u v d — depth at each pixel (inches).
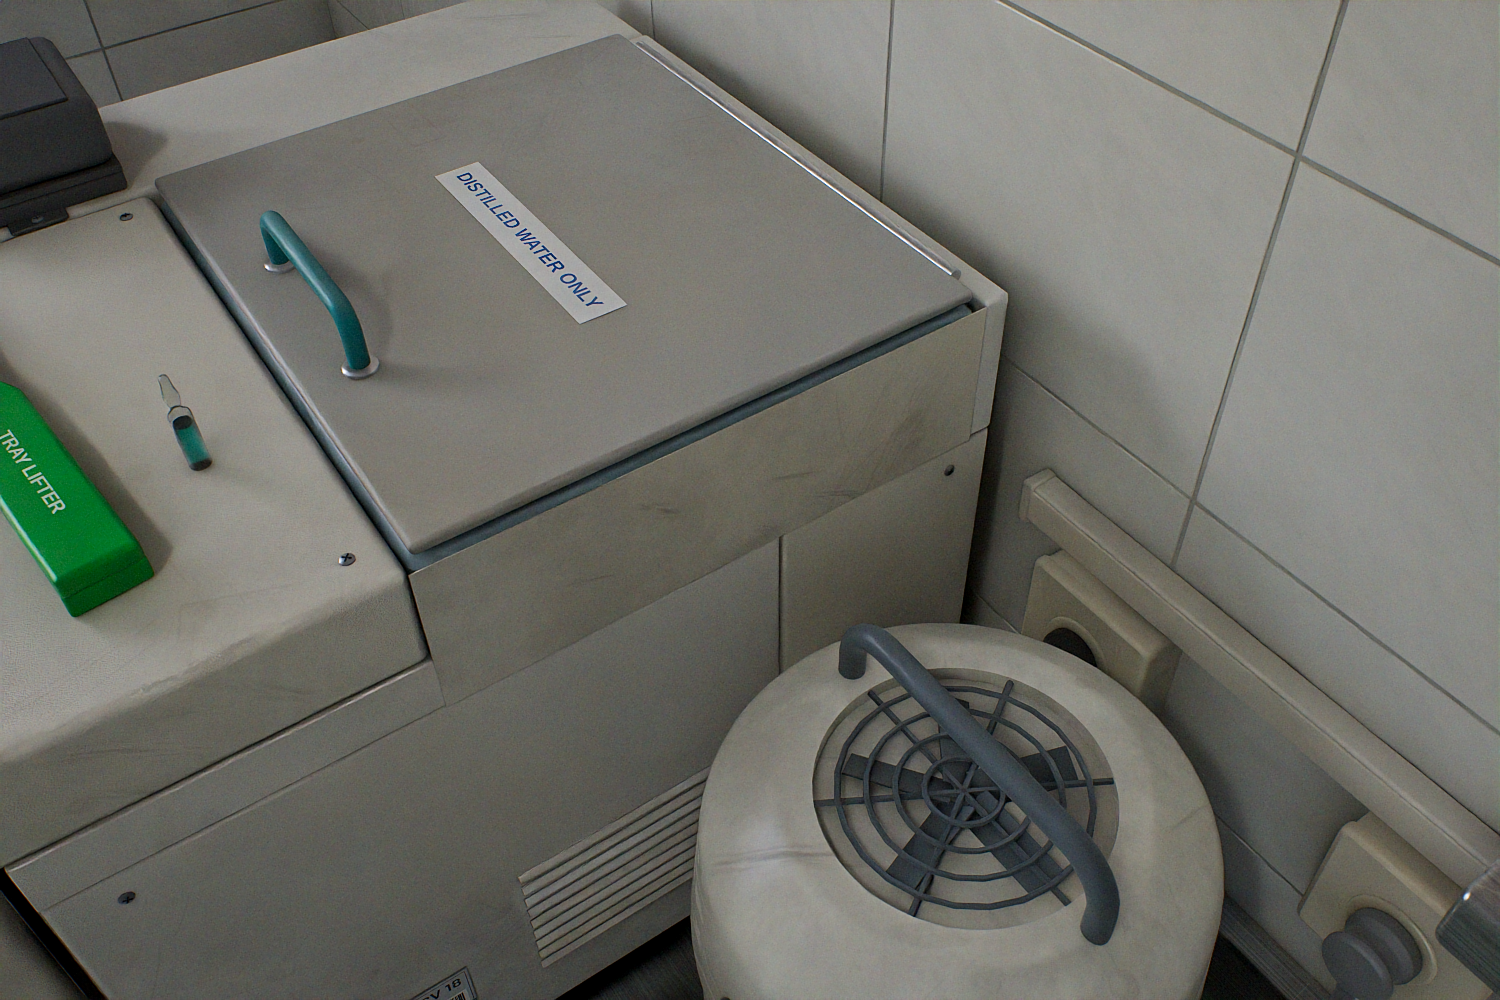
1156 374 25.31
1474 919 11.55
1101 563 27.96
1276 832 28.00
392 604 21.22
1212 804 29.48
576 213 27.48
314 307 25.33
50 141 27.50
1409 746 23.81
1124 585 27.61
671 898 32.66
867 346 24.57
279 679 20.76
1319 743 24.64
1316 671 25.01
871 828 21.38
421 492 21.75
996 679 23.24
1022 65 24.88
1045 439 29.07
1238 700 27.26
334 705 21.96
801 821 21.13
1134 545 27.71
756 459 24.41
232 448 23.08
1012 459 30.42
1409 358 20.47
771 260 26.22
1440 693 22.71
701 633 26.70
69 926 21.27
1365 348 21.07
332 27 61.38
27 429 22.27
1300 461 23.20
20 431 22.24
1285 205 21.26
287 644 20.42
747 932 20.60
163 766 20.42
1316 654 24.82
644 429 22.76
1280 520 24.18
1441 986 23.75
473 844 26.43
